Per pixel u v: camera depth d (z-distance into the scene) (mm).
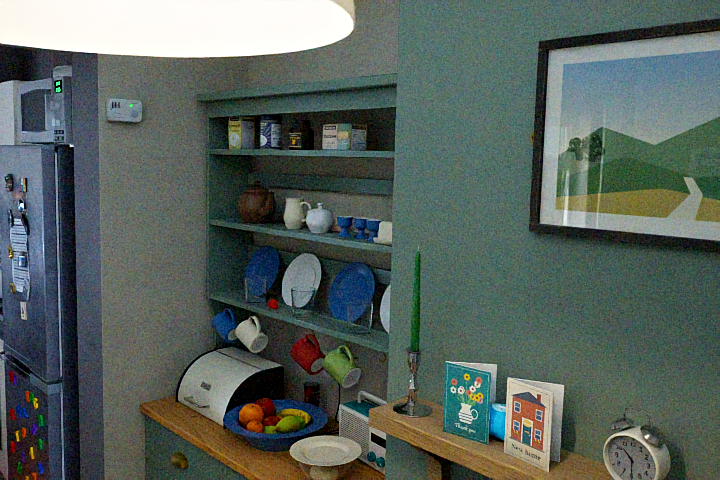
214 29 672
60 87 2525
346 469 1995
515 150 1393
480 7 1436
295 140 2201
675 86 1149
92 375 2471
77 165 2462
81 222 2465
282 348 2617
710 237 1122
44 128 2693
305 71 2422
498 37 1408
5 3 623
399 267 1651
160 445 2403
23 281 2776
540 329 1374
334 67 2308
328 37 584
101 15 667
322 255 2411
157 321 2520
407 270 1633
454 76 1497
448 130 1517
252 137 2474
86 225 2433
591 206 1272
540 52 1320
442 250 1550
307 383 2389
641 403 1230
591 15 1257
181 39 680
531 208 1354
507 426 1315
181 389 2488
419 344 1518
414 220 1607
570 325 1325
